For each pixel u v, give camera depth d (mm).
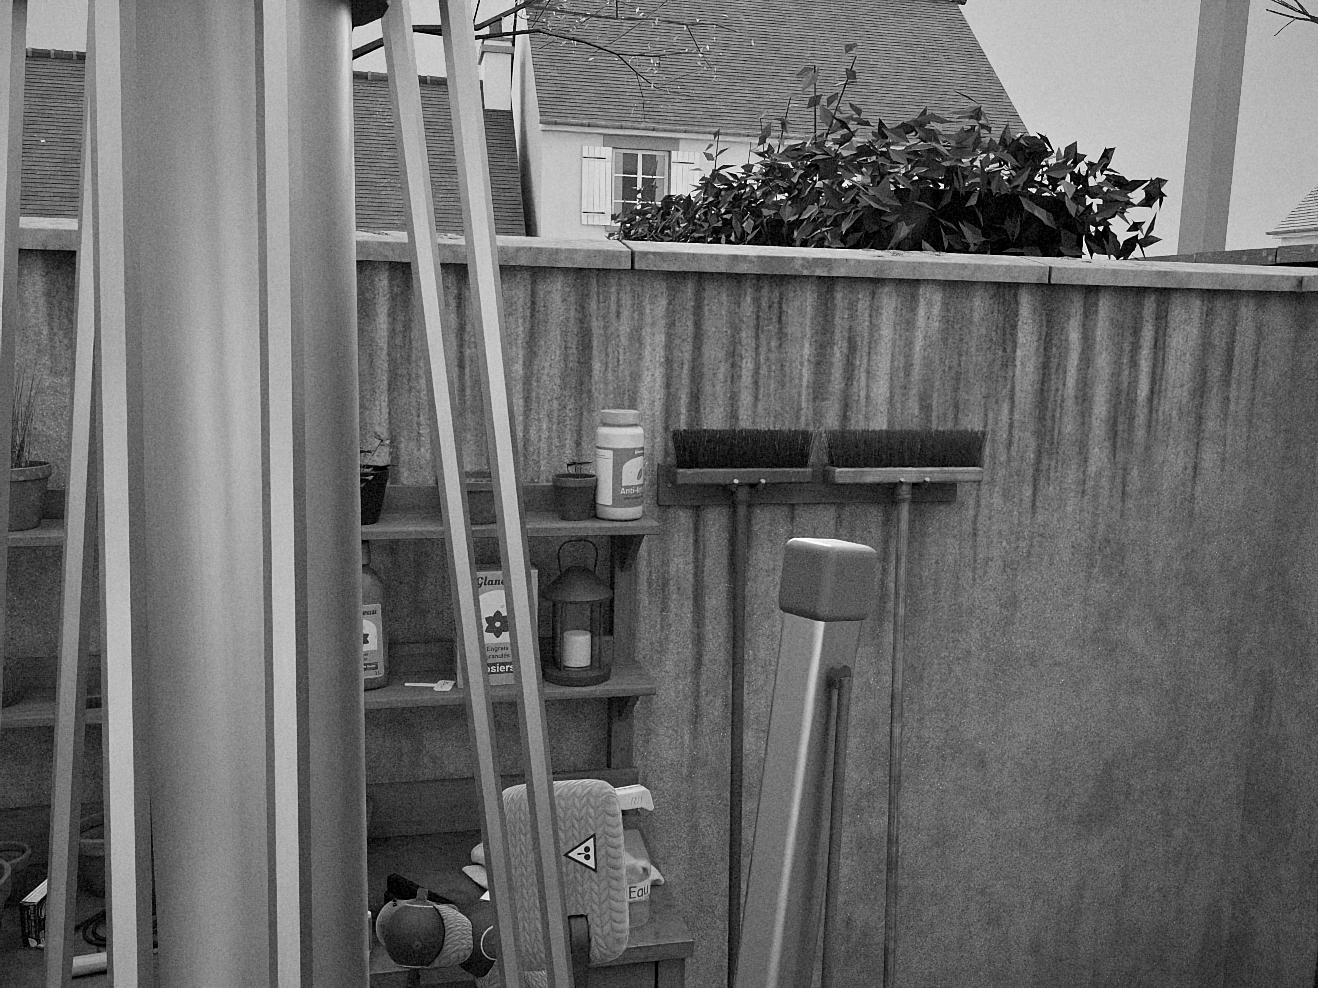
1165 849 2517
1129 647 2411
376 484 1836
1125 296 2277
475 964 1389
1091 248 2682
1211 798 2522
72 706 273
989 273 2169
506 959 315
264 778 224
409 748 2097
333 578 229
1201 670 2462
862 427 2195
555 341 2037
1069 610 2364
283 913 182
